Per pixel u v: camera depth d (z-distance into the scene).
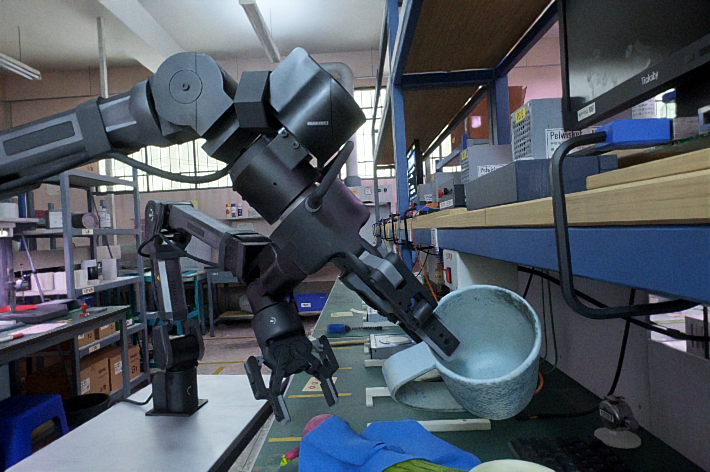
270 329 0.672
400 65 1.193
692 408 0.594
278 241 0.350
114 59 5.527
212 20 4.675
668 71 0.409
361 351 1.231
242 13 4.563
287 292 0.697
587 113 0.553
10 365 2.543
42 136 0.357
